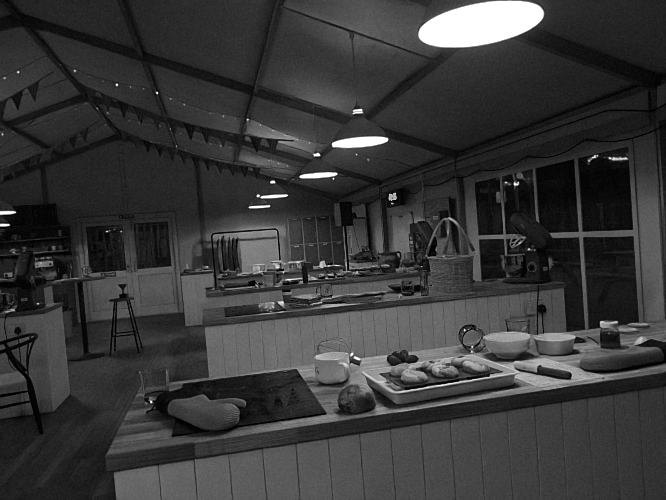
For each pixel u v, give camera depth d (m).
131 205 11.602
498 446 1.475
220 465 1.326
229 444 1.318
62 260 11.221
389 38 4.014
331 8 3.792
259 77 5.431
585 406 1.527
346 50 4.401
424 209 7.469
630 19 3.049
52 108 8.375
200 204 11.847
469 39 1.984
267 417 1.428
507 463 1.481
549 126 4.704
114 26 5.227
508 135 5.404
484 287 3.973
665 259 3.622
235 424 1.362
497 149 5.546
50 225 11.155
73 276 11.268
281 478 1.357
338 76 5.012
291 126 7.264
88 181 11.419
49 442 4.193
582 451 1.527
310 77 5.245
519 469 1.488
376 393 1.578
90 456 3.835
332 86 5.332
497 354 1.864
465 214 6.539
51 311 5.206
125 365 6.809
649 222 3.811
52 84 7.415
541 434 1.500
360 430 1.384
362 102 5.604
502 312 3.814
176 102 7.583
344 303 3.690
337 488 1.386
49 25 5.593
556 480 1.512
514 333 1.947
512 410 1.481
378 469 1.407
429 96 4.970
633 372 1.584
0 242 10.801
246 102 6.708
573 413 1.519
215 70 5.771
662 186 3.596
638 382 1.546
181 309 11.794
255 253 12.141
